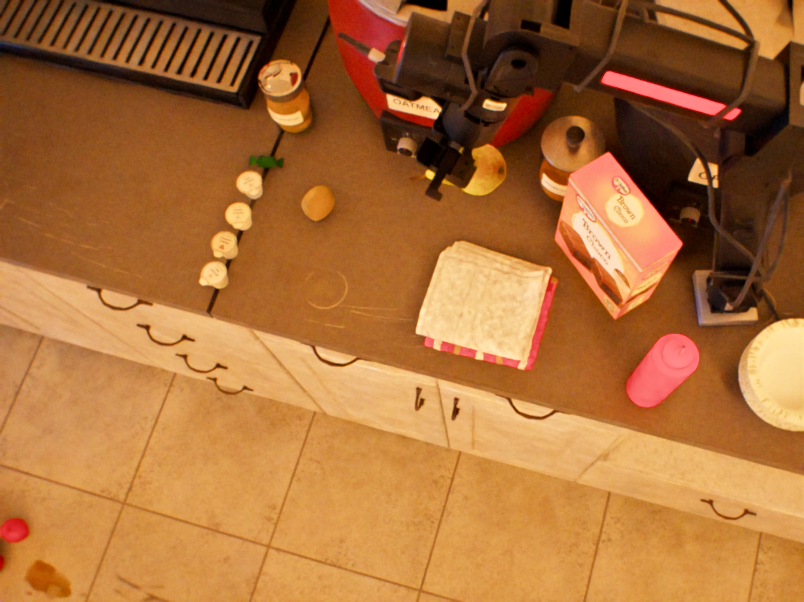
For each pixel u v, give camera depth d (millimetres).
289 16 1163
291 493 1865
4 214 1074
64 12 1134
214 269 1018
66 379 1945
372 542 1832
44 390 1936
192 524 1843
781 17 806
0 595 1789
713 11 810
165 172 1094
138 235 1065
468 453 1896
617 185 888
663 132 896
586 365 1013
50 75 1143
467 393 1209
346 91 1134
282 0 1123
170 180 1090
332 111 1124
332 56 1153
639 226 873
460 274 1014
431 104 919
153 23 1128
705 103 601
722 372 1011
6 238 1063
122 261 1053
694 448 1446
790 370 977
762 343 942
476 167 751
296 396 1678
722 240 823
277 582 1803
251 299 1038
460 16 605
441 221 1073
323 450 1896
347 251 1059
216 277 1015
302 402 1735
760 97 589
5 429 1906
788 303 1040
